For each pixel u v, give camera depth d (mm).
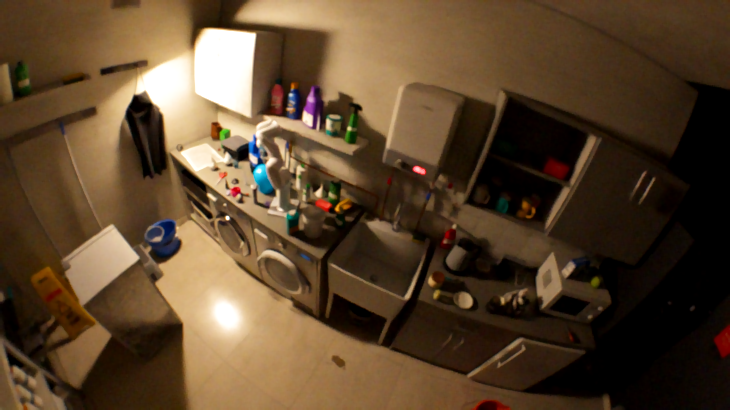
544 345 1088
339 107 1715
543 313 1254
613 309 1069
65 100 756
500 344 1240
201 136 2153
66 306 626
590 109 1140
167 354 1017
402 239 1760
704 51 428
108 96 1096
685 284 720
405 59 1442
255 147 1955
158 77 1486
